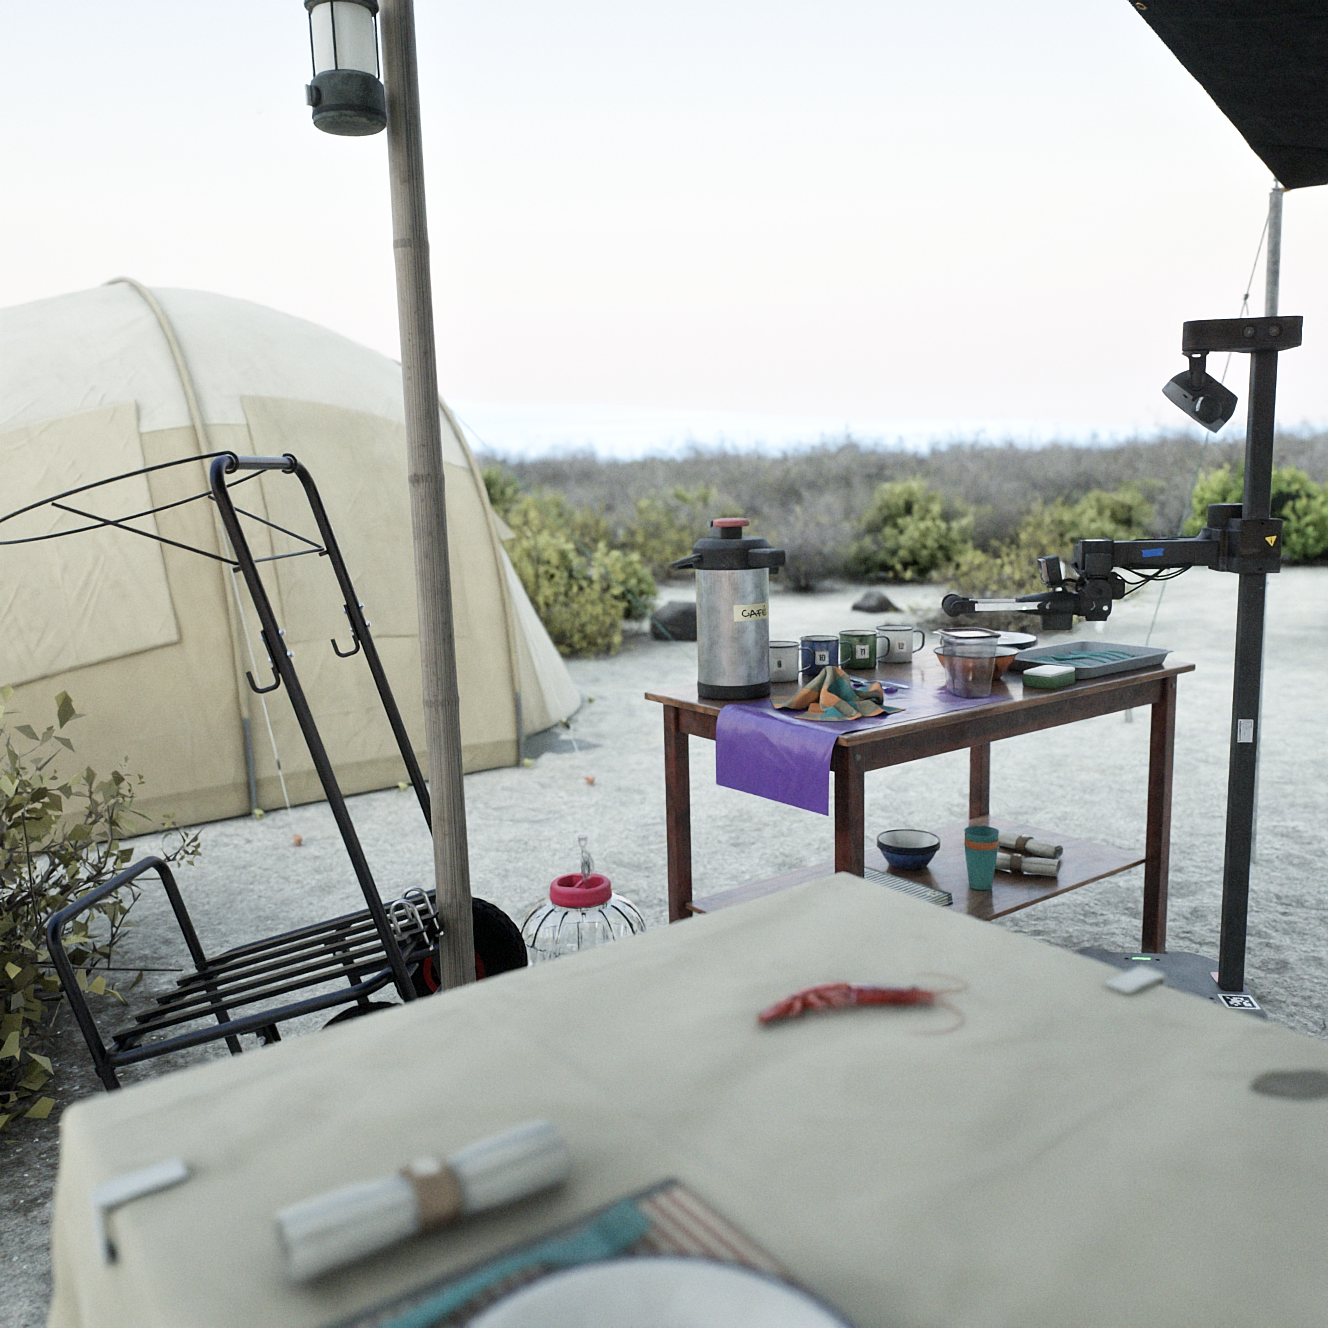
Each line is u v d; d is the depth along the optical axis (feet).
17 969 6.986
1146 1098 2.780
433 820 6.735
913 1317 2.086
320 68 5.840
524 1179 2.416
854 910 4.012
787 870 11.527
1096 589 7.067
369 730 14.753
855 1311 2.104
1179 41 9.422
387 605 14.881
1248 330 6.621
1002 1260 2.228
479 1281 2.138
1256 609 7.079
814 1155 2.588
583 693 21.186
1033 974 3.472
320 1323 2.113
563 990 3.449
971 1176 2.494
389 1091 2.911
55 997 7.820
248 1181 2.552
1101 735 16.837
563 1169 2.463
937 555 39.513
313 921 10.534
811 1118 2.737
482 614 15.633
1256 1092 2.791
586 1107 2.809
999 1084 2.863
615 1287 2.087
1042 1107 2.756
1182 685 20.388
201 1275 2.250
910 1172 2.517
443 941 6.838
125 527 5.688
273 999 8.961
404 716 15.028
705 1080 2.918
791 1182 2.493
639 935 3.849
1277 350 6.833
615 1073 2.966
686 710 8.056
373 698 14.777
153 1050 6.116
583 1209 2.421
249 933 10.294
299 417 14.754
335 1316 2.131
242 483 14.008
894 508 50.741
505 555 18.106
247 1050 8.164
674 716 8.127
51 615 12.706
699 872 11.541
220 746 13.658
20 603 12.551
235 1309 2.155
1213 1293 2.125
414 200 6.168
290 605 14.111
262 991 6.303
